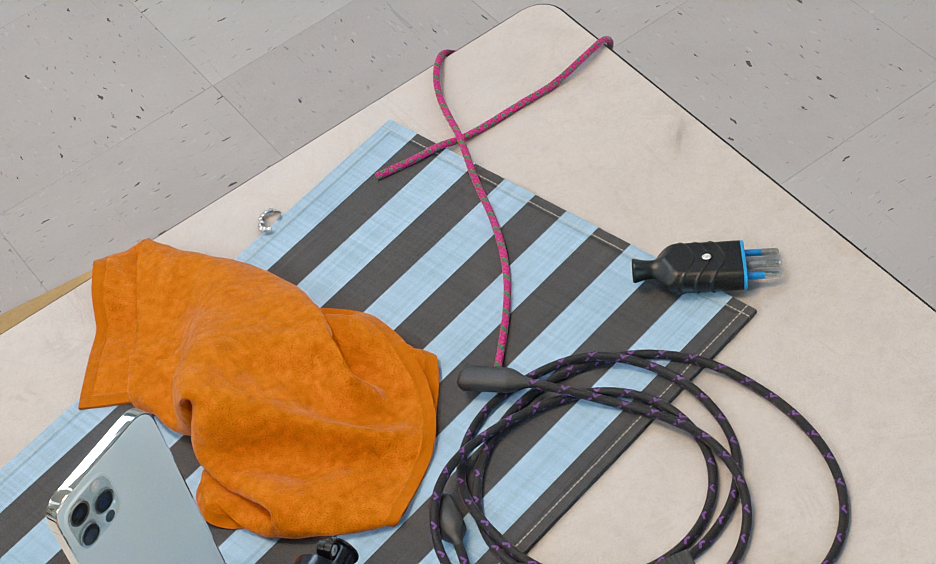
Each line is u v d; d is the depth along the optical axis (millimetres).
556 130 1362
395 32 2715
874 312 1219
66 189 2652
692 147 1329
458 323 1271
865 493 1142
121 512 1088
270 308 1269
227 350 1239
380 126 1397
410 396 1237
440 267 1303
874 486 1144
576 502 1176
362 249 1326
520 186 1337
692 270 1238
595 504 1173
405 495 1193
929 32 2526
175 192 2609
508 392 1217
